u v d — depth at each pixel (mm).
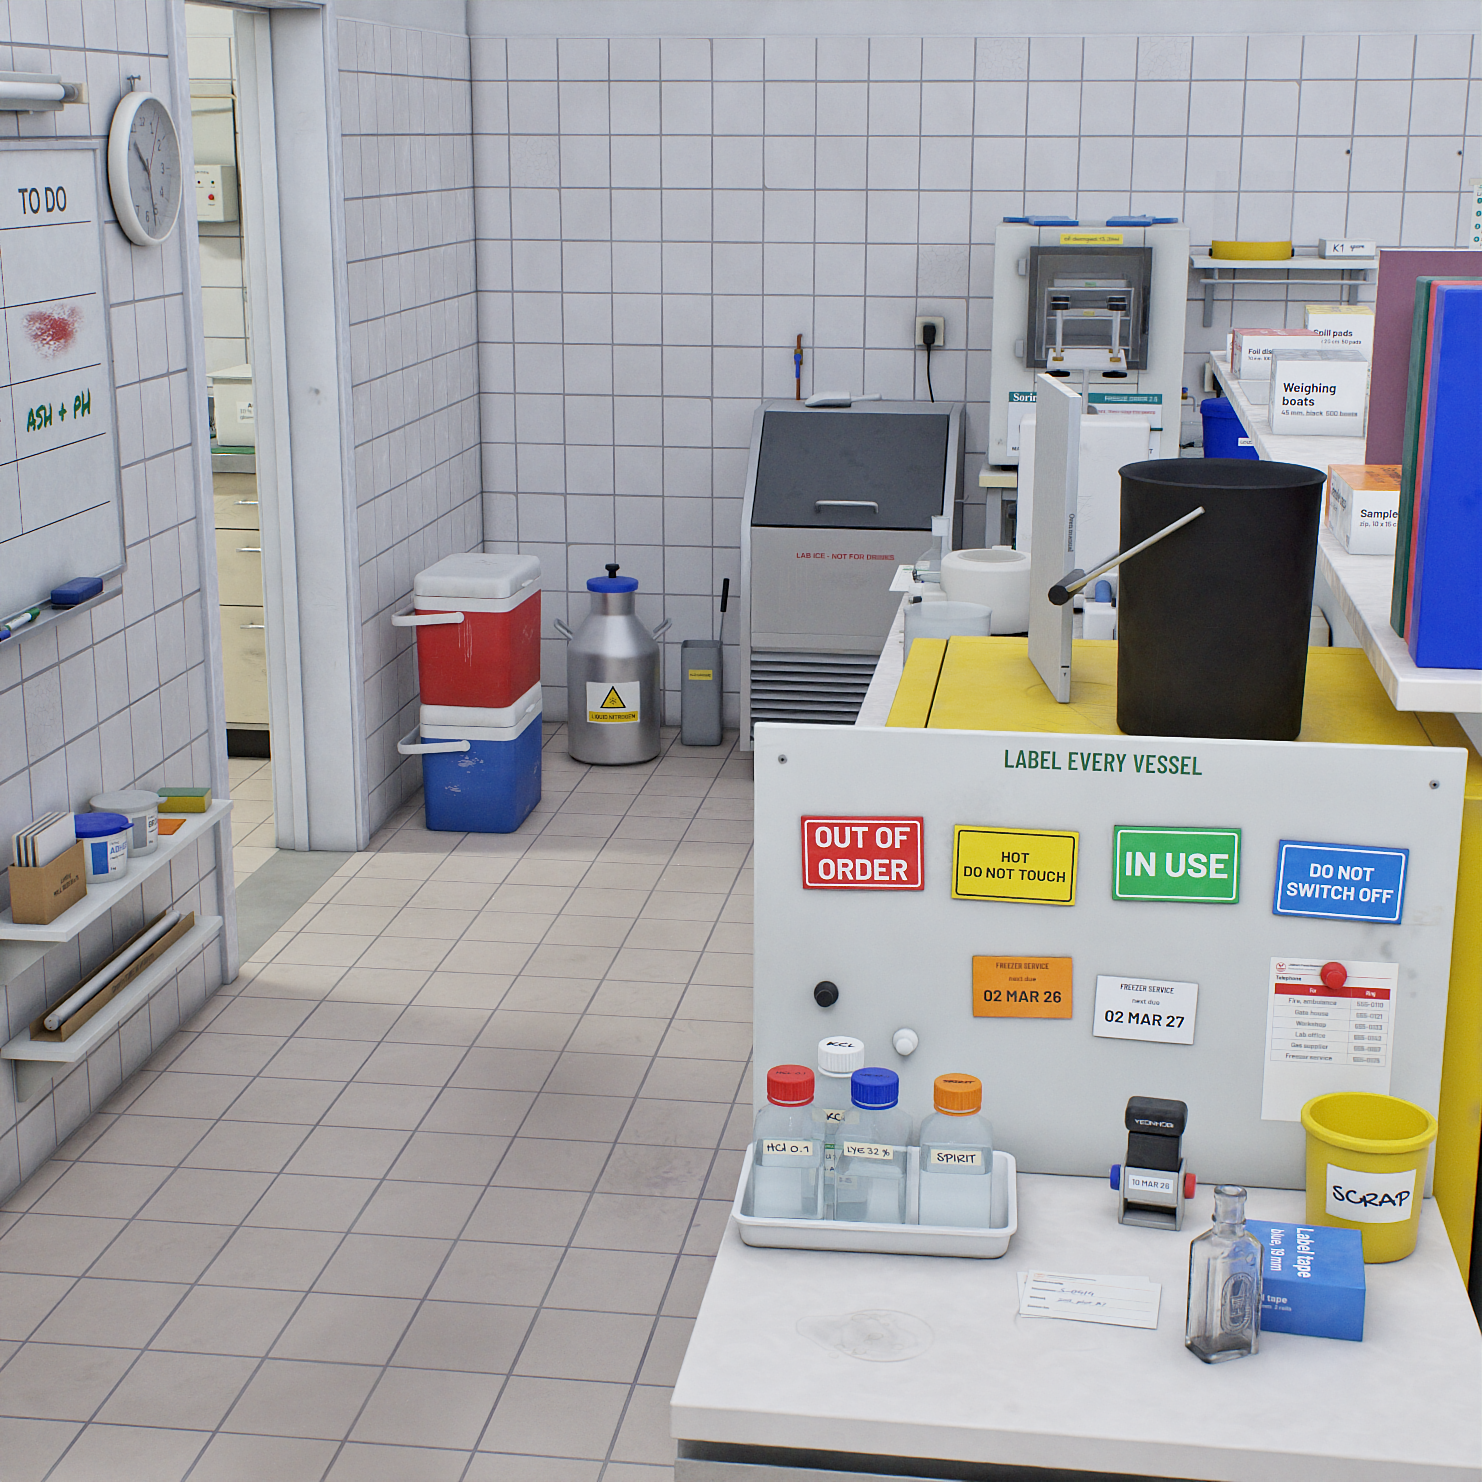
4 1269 3831
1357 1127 1987
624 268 6957
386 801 6281
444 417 6721
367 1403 3430
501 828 6178
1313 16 6538
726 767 6830
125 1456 3296
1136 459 4387
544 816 6339
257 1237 3939
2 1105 4044
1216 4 6564
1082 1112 2062
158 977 4376
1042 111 6689
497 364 7080
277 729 5968
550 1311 3695
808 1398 1716
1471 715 2634
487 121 6905
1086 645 2560
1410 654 2041
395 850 6038
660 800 6493
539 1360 3549
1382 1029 2006
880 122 6756
